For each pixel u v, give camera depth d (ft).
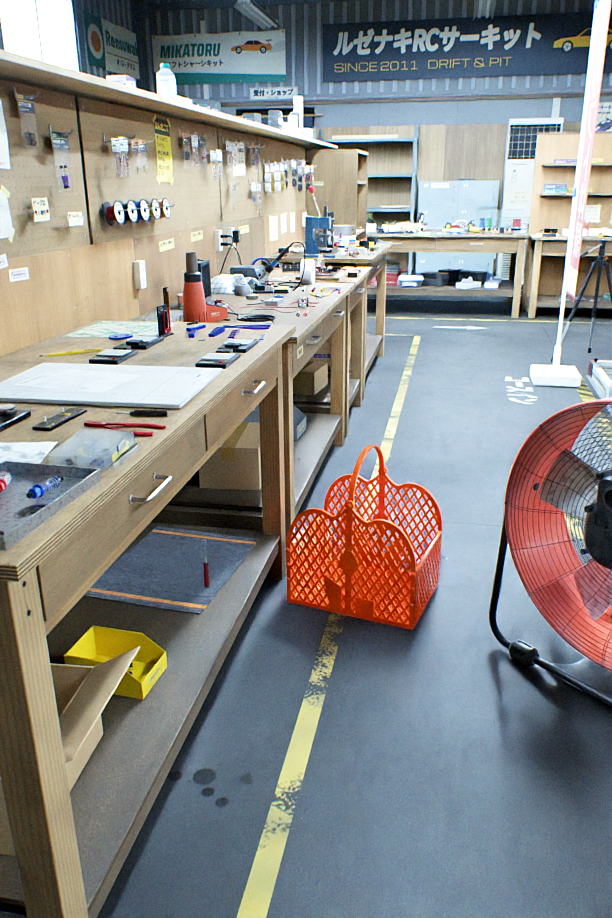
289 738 5.637
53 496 3.272
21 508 3.153
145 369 5.374
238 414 5.828
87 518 3.204
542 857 4.627
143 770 4.621
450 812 4.963
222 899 4.373
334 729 5.726
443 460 11.238
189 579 6.818
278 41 28.957
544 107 28.110
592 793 5.107
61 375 5.216
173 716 5.087
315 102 29.457
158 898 4.382
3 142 5.697
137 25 29.058
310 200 17.366
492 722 5.786
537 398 14.404
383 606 7.312
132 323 7.334
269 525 7.676
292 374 7.751
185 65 29.861
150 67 30.216
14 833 3.328
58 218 6.710
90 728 3.943
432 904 4.332
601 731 5.682
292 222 16.099
